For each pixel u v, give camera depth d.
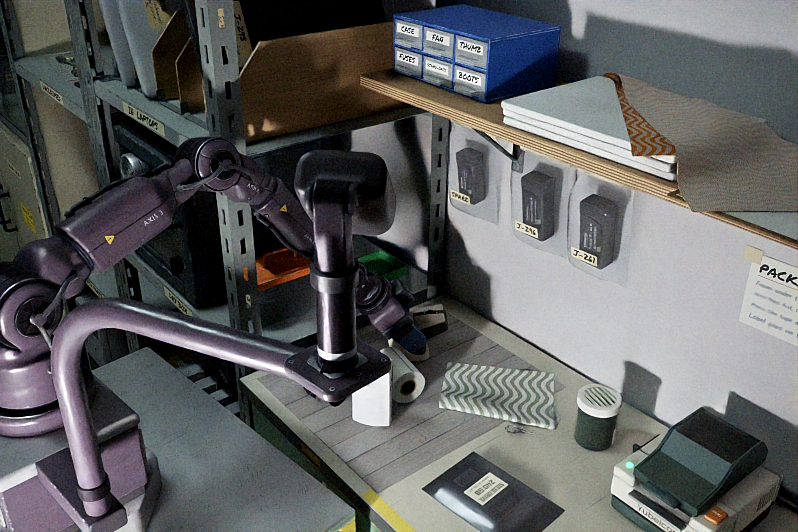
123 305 0.652
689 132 0.897
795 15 0.915
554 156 0.962
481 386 1.321
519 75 1.122
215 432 1.185
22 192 2.310
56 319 0.902
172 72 1.421
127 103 1.430
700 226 1.097
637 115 0.960
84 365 0.992
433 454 1.176
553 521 1.065
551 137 0.968
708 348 1.146
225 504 1.058
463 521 1.063
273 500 1.066
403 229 1.660
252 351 0.603
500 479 1.115
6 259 2.861
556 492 1.112
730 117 0.942
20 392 0.894
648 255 1.181
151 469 1.050
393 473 1.140
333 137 1.752
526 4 1.223
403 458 1.168
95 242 0.928
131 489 0.984
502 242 1.429
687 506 0.979
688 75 1.044
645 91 1.016
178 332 0.628
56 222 2.234
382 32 1.319
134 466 0.975
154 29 1.425
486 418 1.250
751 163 0.881
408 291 1.320
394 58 1.230
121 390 1.272
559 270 1.336
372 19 1.377
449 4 1.328
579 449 1.191
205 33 1.094
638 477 1.031
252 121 1.228
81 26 1.491
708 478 1.002
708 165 0.856
